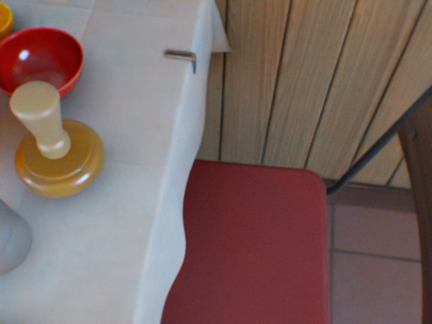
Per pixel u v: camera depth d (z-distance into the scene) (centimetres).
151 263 58.0
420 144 75.1
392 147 121.3
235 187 94.8
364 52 97.2
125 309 54.0
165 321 82.2
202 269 86.7
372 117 113.8
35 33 67.7
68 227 58.6
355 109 111.5
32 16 75.7
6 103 67.5
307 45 97.6
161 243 62.2
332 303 130.8
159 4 77.4
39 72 69.1
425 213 71.8
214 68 106.3
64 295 54.6
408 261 136.9
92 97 68.2
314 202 93.5
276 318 82.7
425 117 74.4
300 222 91.5
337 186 98.3
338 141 122.1
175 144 65.6
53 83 68.2
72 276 55.7
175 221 67.3
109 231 58.5
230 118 120.1
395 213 144.0
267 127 122.1
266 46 99.2
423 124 74.7
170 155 64.1
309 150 127.9
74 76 63.2
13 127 65.5
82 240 57.9
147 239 58.1
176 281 85.6
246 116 118.6
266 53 100.7
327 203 145.2
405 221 142.8
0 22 70.5
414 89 103.7
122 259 56.8
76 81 64.2
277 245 89.2
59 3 77.2
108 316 53.6
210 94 113.6
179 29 74.8
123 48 72.8
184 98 69.1
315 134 121.4
